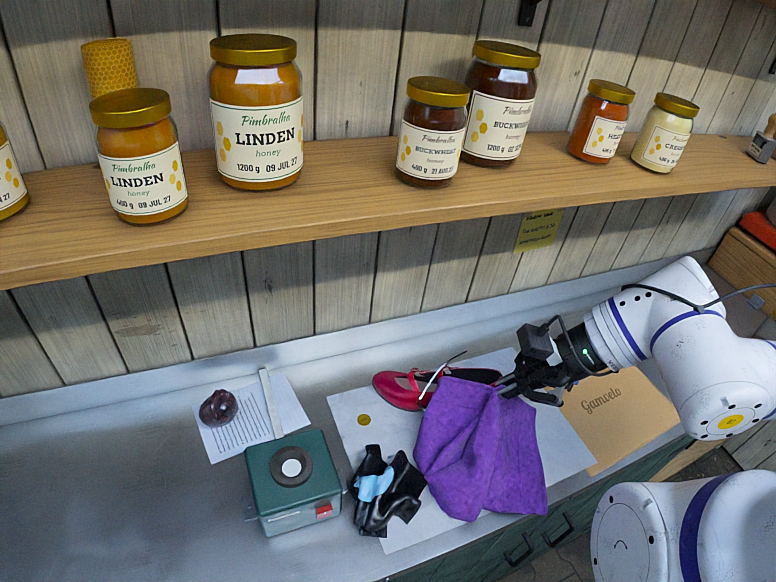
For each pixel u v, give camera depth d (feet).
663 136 1.943
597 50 2.099
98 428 2.256
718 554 1.042
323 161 1.712
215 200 1.417
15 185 1.200
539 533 2.942
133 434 2.266
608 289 3.755
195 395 2.513
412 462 2.355
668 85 2.447
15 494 1.888
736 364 1.375
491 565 3.156
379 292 2.670
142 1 1.289
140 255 1.204
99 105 1.061
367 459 2.173
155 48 1.403
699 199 3.450
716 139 2.821
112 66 1.210
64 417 2.267
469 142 1.775
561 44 2.001
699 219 3.673
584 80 2.202
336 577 1.869
